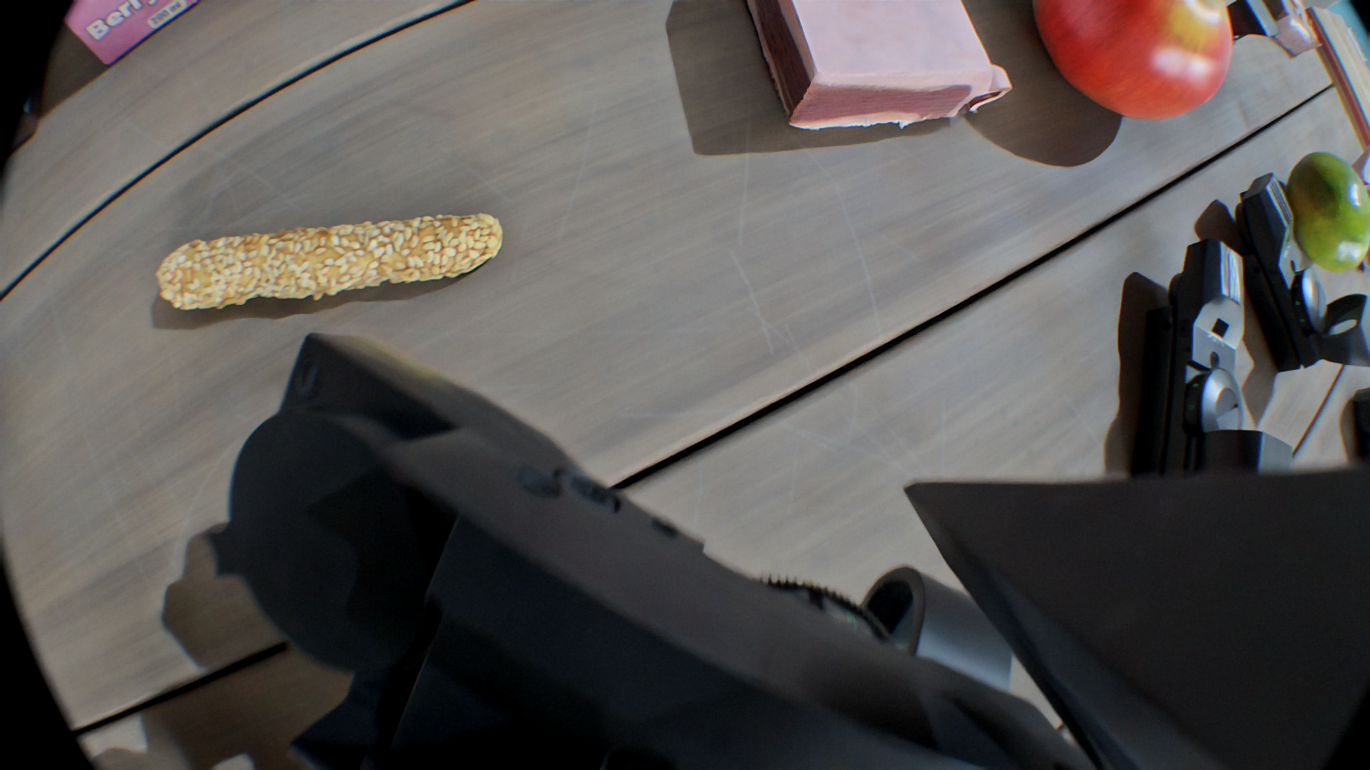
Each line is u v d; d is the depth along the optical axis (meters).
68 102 0.121
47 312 0.115
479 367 0.144
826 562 0.155
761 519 0.153
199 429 0.126
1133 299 0.189
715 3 0.169
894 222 0.171
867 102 0.157
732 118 0.165
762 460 0.155
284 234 0.125
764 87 0.168
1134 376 0.185
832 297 0.164
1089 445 0.177
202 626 0.119
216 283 0.119
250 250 0.121
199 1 0.135
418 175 0.146
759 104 0.167
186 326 0.128
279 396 0.133
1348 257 0.190
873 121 0.171
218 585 0.122
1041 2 0.171
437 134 0.148
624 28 0.162
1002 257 0.177
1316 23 0.473
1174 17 0.135
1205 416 0.156
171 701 0.113
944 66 0.144
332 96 0.143
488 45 0.154
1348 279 0.243
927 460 0.164
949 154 0.178
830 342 0.162
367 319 0.140
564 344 0.149
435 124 0.148
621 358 0.151
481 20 0.154
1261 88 0.241
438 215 0.136
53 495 0.110
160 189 0.129
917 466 0.163
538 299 0.149
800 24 0.140
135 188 0.127
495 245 0.140
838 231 0.167
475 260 0.139
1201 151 0.212
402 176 0.145
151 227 0.128
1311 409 0.215
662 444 0.151
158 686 0.112
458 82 0.151
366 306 0.140
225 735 0.116
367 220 0.142
